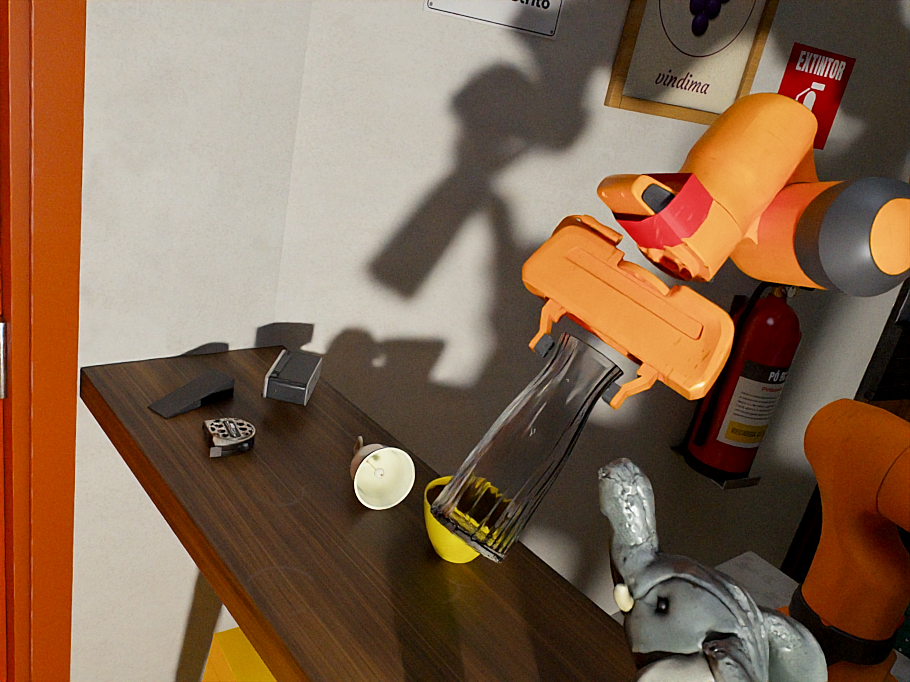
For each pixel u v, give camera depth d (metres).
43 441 1.147
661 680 0.564
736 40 1.519
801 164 0.714
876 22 1.674
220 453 0.991
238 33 1.105
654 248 0.695
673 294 0.671
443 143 1.345
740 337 1.744
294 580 0.815
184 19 1.051
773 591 1.206
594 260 0.709
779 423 2.130
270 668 0.757
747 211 0.682
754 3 1.502
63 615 1.290
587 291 0.699
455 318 1.508
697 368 0.649
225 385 1.137
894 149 1.871
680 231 0.661
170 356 1.241
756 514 2.268
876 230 0.617
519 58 1.342
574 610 0.860
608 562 2.049
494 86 1.343
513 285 1.537
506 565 0.911
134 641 1.428
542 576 0.905
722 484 1.825
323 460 1.044
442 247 1.430
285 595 0.792
